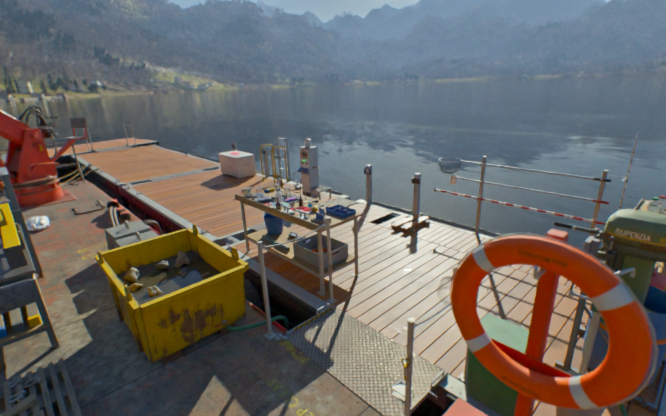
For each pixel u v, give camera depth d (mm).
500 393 2408
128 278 3463
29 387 2660
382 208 6594
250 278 4613
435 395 2589
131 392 2765
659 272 2967
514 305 3647
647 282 2513
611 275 1171
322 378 2829
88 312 3796
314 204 4400
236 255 3268
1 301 2854
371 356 3029
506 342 2341
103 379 2901
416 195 5960
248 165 9168
